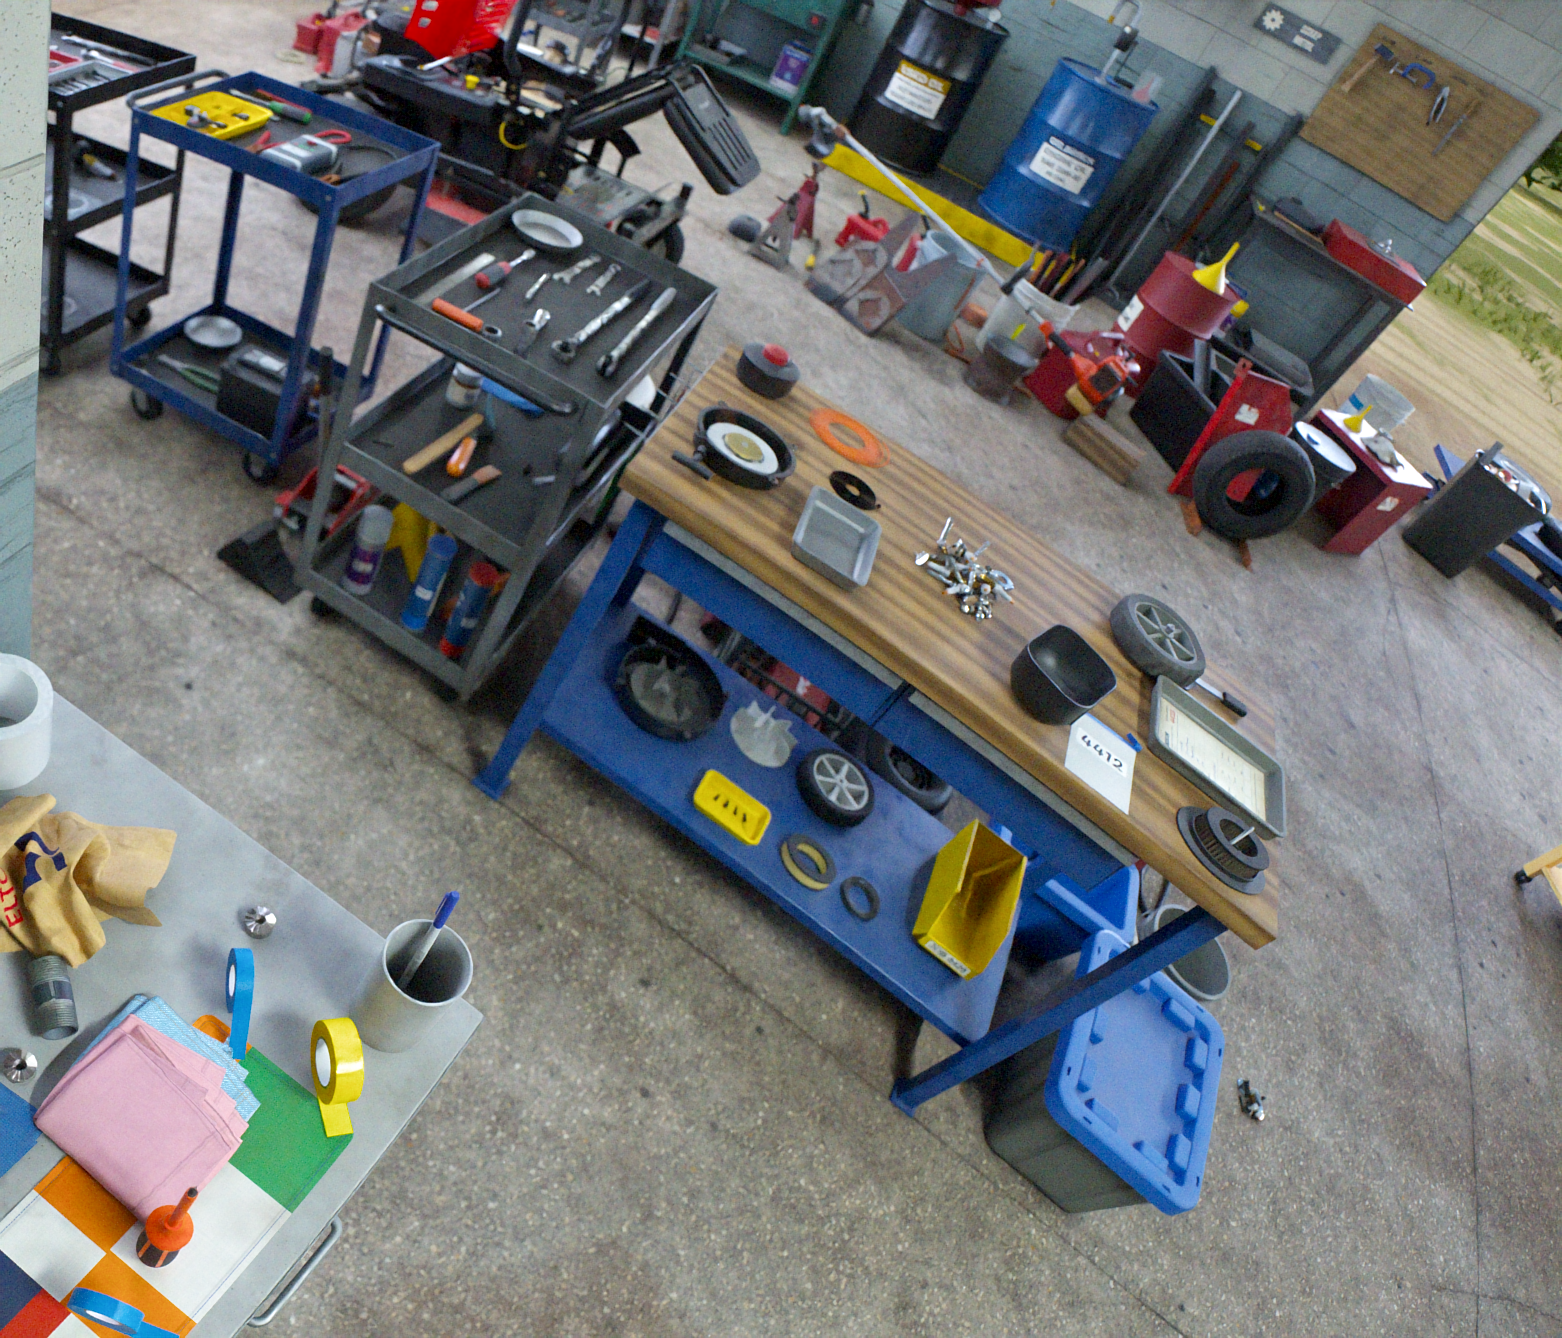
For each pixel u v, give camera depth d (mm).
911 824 1933
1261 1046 1852
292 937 968
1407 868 2185
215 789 2147
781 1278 1609
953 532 1475
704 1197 1698
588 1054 1854
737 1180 1714
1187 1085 1523
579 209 3108
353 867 2060
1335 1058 1830
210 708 2259
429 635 2240
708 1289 1604
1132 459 3086
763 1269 1620
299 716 2259
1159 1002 1649
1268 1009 1909
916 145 4347
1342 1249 1564
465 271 1849
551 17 4099
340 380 2750
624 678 2022
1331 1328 1470
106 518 2568
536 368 1588
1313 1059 1830
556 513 1732
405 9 4124
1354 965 1985
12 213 747
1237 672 2612
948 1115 1776
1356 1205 1618
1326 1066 1819
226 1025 917
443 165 3258
